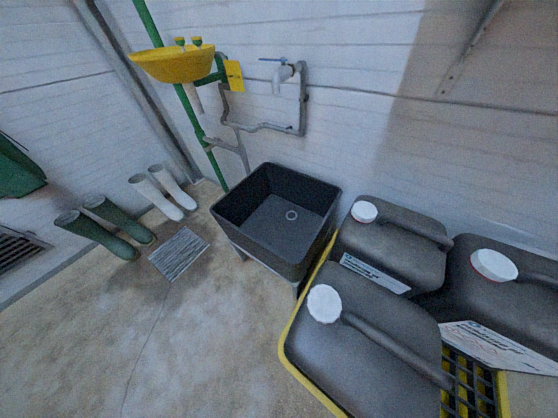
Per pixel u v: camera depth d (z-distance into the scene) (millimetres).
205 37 652
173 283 1039
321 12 423
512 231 506
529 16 283
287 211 975
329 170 745
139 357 815
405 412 272
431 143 474
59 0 769
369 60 432
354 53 439
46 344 870
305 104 605
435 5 326
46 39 780
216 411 688
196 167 1618
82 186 1066
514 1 282
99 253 1208
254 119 795
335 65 479
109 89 1000
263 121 772
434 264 424
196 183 1665
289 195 980
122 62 998
